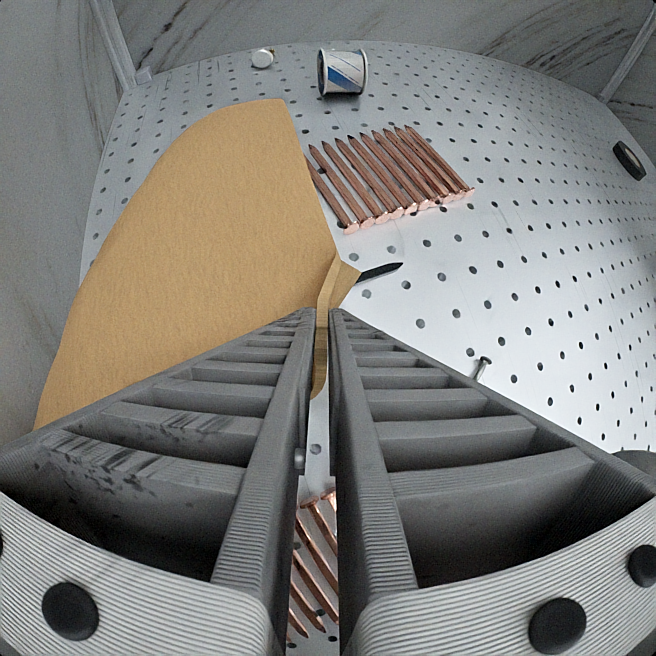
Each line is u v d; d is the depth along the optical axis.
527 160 0.233
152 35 0.201
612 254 0.210
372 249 0.189
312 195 0.162
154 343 0.114
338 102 0.236
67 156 0.154
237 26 0.234
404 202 0.193
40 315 0.126
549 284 0.192
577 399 0.168
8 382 0.090
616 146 0.271
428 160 0.209
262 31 0.251
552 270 0.196
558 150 0.249
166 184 0.144
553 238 0.206
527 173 0.227
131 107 0.235
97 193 0.197
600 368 0.175
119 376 0.101
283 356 0.058
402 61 0.276
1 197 0.088
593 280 0.198
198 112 0.227
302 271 0.146
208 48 0.252
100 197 0.196
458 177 0.205
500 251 0.196
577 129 0.279
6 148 0.083
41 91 0.099
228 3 0.197
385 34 0.284
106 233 0.186
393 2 0.230
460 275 0.188
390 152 0.212
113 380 0.099
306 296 0.140
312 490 0.148
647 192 0.267
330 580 0.127
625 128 0.341
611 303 0.193
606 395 0.169
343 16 0.250
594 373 0.174
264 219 0.152
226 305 0.134
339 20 0.255
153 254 0.130
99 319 0.109
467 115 0.246
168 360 0.113
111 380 0.098
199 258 0.137
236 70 0.253
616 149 0.272
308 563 0.135
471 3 0.219
